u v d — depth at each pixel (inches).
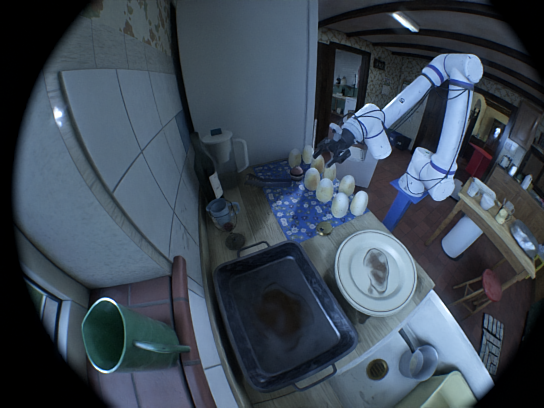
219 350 8.48
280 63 22.80
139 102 7.45
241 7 13.76
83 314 3.46
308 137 35.41
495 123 96.22
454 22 16.30
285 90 26.56
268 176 29.84
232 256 17.66
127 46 4.52
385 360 13.27
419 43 50.90
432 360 9.70
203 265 14.37
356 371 12.90
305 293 14.47
